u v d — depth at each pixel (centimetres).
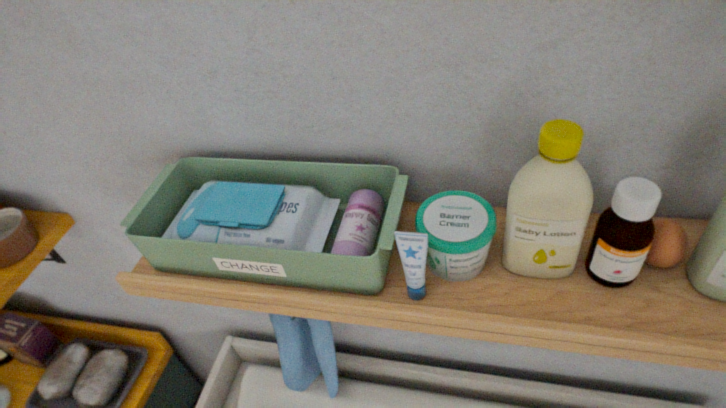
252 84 51.8
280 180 58.8
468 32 42.4
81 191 73.5
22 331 97.7
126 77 55.0
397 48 45.0
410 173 55.9
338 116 52.3
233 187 55.2
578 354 75.1
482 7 40.6
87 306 104.4
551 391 78.3
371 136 53.2
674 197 50.0
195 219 52.3
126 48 52.1
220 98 54.2
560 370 79.7
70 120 62.4
